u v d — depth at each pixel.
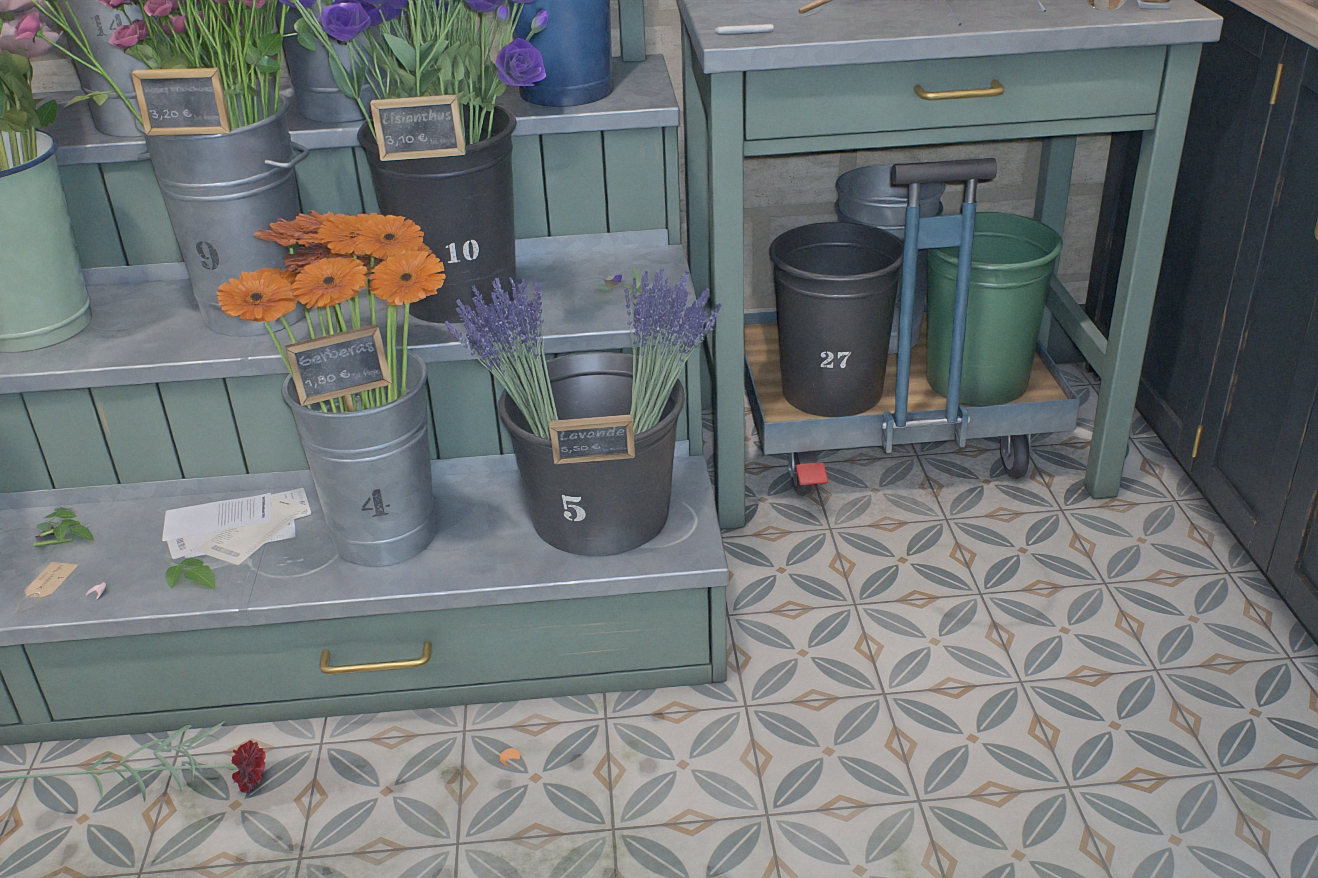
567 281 2.005
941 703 1.838
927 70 1.807
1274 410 1.876
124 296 2.018
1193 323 2.105
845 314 2.059
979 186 2.424
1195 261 2.082
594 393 1.893
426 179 1.759
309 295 1.494
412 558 1.806
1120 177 2.335
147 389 1.859
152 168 1.967
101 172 1.969
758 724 1.817
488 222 1.830
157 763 1.796
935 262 2.107
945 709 1.828
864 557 2.125
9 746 1.834
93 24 1.853
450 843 1.660
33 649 1.746
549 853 1.641
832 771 1.739
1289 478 1.832
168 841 1.680
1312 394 1.757
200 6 1.811
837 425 2.146
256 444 1.923
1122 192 2.339
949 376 2.093
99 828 1.702
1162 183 1.926
